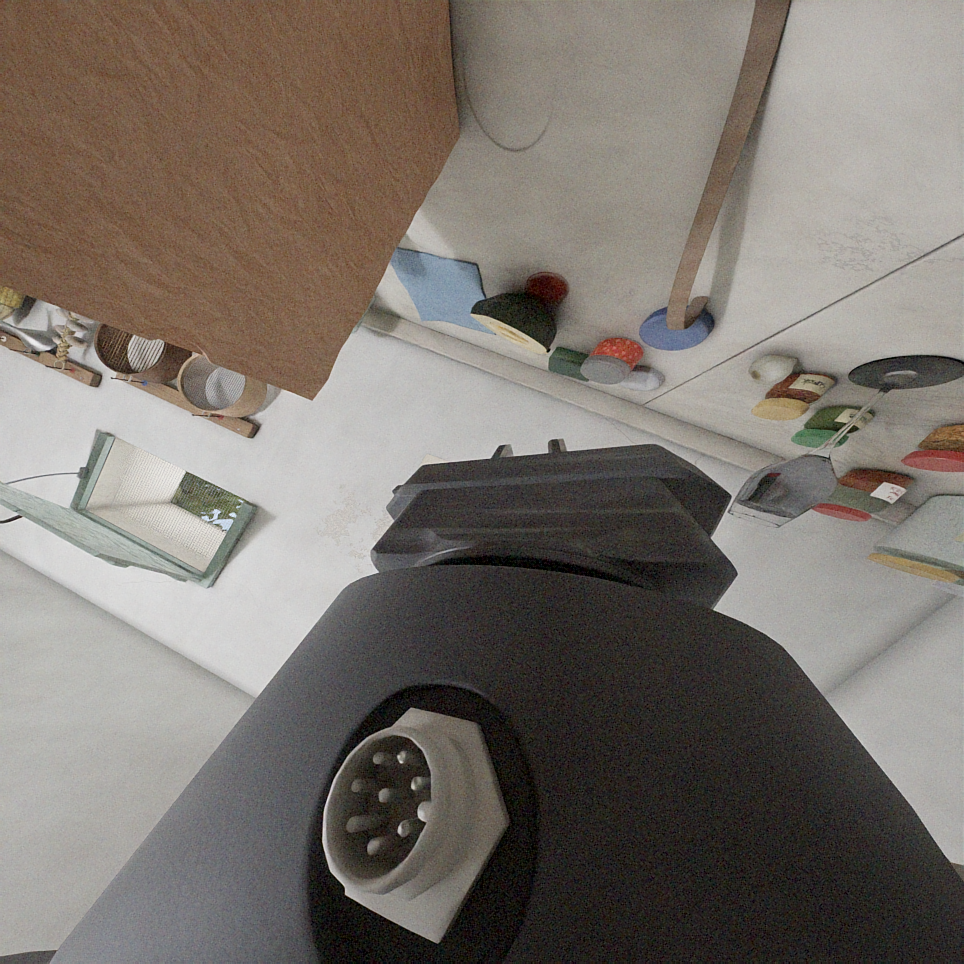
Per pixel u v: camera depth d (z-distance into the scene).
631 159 0.218
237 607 0.930
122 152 0.117
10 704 0.721
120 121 0.112
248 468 0.863
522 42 0.182
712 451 0.624
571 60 0.181
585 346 0.497
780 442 0.546
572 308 0.413
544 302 0.426
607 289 0.352
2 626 0.869
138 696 0.838
